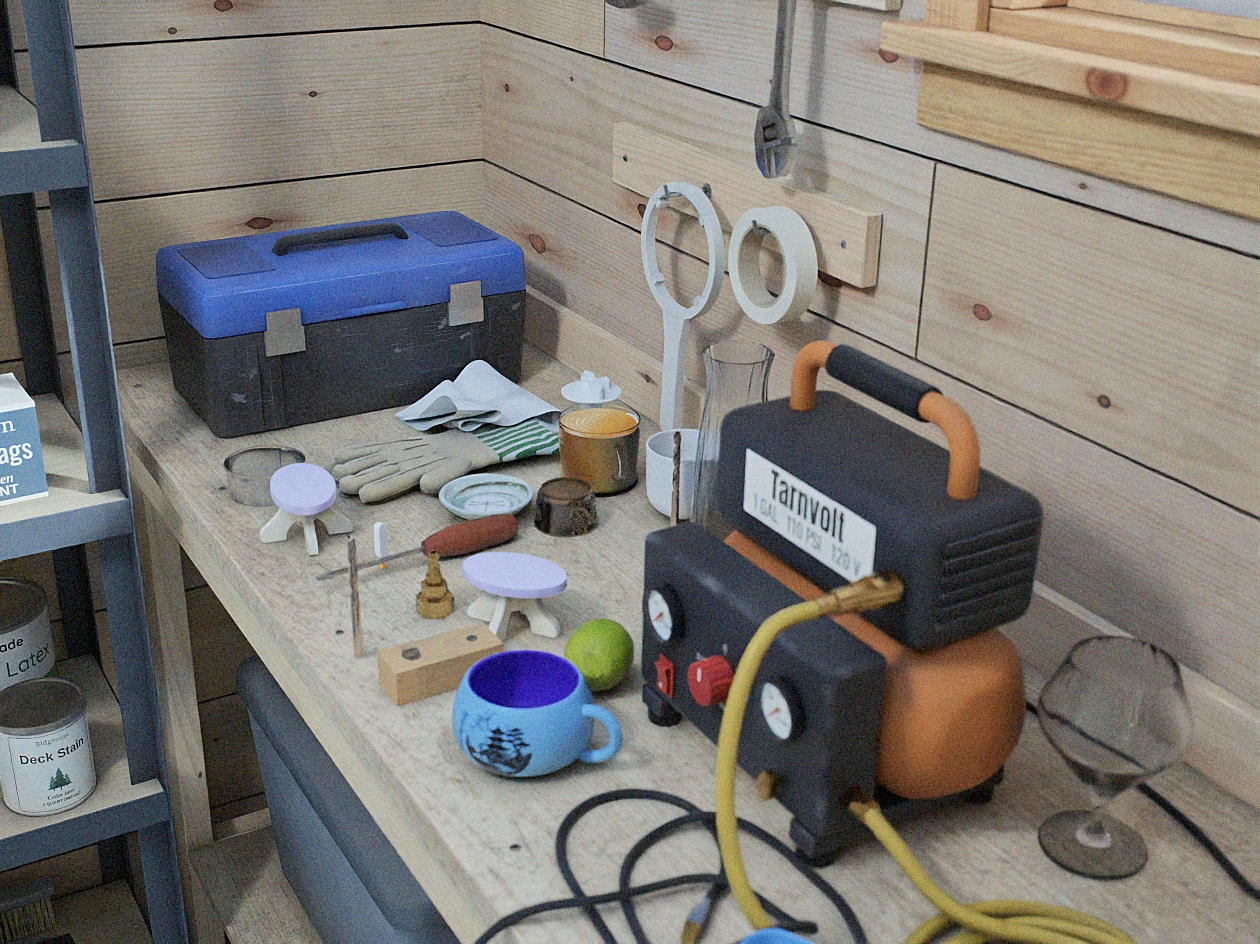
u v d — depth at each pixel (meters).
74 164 1.477
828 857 1.064
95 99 1.818
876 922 1.015
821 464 1.078
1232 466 1.116
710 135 1.617
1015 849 1.088
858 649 1.017
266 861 2.099
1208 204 1.073
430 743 1.194
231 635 2.178
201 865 2.089
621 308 1.856
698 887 1.044
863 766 1.037
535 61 1.921
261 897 2.032
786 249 1.434
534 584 1.314
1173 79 1.042
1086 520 1.254
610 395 1.694
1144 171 1.115
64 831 1.735
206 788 2.098
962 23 1.242
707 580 1.106
